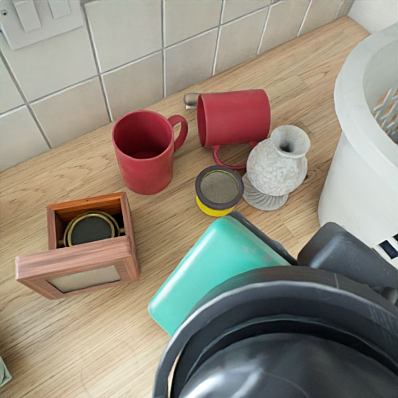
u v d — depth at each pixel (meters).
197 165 0.538
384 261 0.085
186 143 0.556
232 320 0.068
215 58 0.590
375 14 0.680
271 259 0.088
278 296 0.062
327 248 0.088
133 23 0.439
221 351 0.057
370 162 0.280
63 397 0.388
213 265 0.090
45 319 0.424
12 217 0.482
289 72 0.640
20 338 0.413
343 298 0.059
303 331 0.064
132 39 0.458
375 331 0.061
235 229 0.090
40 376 0.396
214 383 0.050
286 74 0.638
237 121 0.494
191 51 0.541
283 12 0.596
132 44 0.464
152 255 0.467
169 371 0.068
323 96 0.617
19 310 0.427
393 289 0.071
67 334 0.417
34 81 0.424
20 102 0.436
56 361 0.404
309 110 0.601
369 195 0.338
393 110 0.463
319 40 0.685
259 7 0.551
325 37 0.690
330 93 0.621
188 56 0.545
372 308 0.058
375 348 0.057
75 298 0.437
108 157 0.536
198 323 0.066
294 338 0.053
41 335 0.416
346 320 0.062
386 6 0.656
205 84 0.617
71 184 0.511
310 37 0.688
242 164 0.543
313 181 0.535
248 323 0.063
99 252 0.306
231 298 0.064
